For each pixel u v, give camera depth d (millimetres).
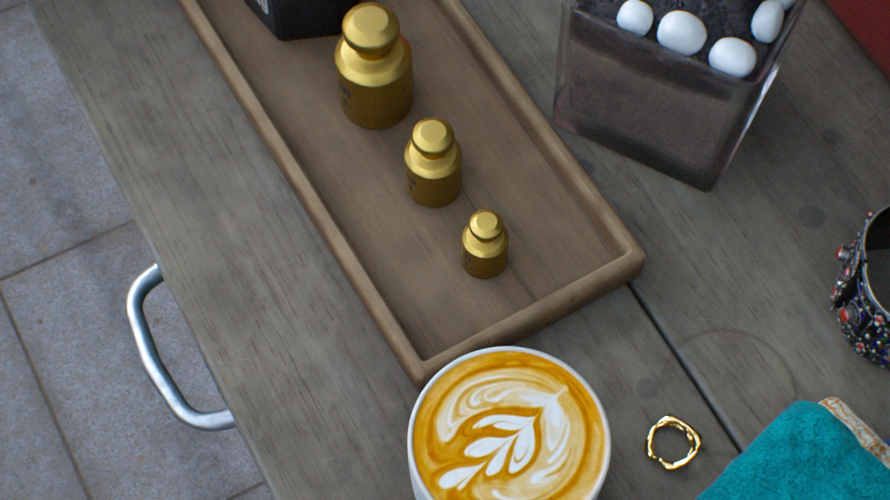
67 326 1550
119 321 1554
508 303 610
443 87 663
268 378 600
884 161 658
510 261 620
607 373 604
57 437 1489
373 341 609
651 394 600
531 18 693
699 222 640
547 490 509
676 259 631
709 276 627
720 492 542
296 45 673
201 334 609
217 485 1467
